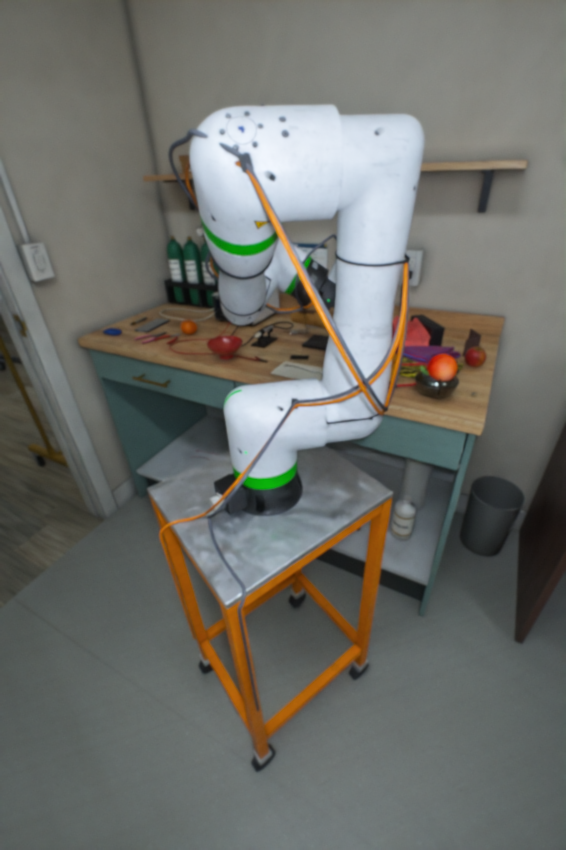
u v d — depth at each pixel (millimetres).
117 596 1568
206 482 875
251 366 1255
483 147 1162
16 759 1126
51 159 1325
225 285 753
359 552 1495
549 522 1321
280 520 772
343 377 660
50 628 1463
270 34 1265
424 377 1035
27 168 1267
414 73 1148
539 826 972
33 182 1293
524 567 1499
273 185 446
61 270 1448
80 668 1338
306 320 1349
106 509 1903
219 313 1605
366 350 624
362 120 452
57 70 1274
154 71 1500
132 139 1577
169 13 1370
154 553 1743
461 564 1638
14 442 2524
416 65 1137
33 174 1287
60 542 1812
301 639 1400
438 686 1255
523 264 1264
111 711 1226
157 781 1077
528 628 1303
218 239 548
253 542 729
